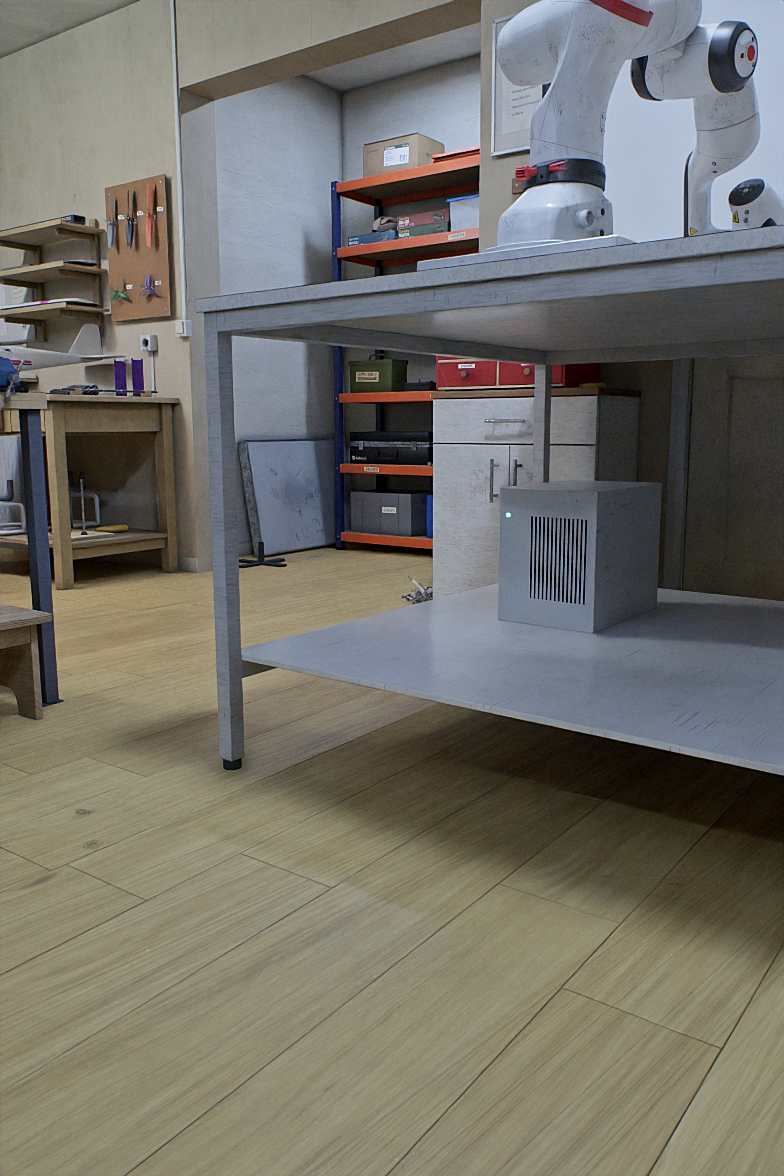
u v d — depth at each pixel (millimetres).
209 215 4196
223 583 1786
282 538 4931
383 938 1242
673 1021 1067
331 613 3392
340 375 4960
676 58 1563
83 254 4522
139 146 4191
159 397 4154
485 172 3201
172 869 1438
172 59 3983
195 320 4187
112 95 4250
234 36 3779
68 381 4725
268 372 4939
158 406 4217
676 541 2967
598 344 2441
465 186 4786
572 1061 1001
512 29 1417
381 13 3360
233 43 3787
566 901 1336
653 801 1690
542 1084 966
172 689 2422
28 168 4685
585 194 1370
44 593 2248
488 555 3016
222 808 1666
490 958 1194
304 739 2031
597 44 1321
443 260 1394
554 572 2040
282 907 1324
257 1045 1029
